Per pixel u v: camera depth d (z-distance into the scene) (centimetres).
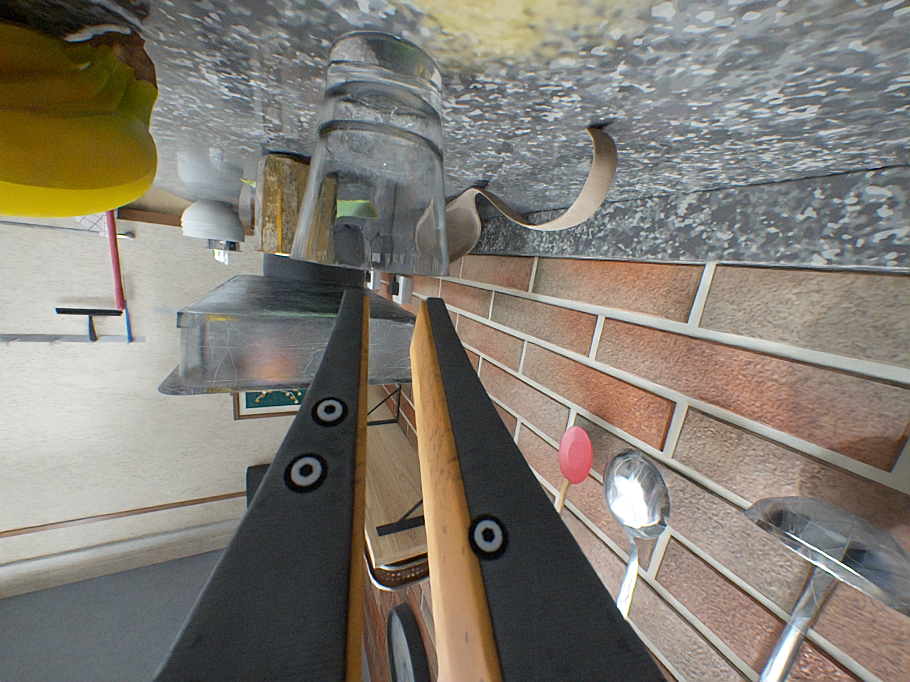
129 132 14.5
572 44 12.6
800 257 23.0
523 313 55.3
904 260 19.2
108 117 13.9
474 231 45.6
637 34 11.7
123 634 159.0
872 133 16.3
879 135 16.4
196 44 15.7
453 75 15.7
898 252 19.3
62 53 15.7
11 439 153.3
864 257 20.5
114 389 164.5
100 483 172.7
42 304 145.6
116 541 183.0
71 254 145.2
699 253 28.7
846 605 23.4
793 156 19.9
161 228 155.5
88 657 149.1
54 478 164.0
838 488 23.7
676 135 19.0
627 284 38.5
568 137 21.0
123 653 152.0
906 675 21.1
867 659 22.5
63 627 158.9
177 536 193.3
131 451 174.7
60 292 146.9
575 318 45.4
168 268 160.6
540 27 12.0
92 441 166.4
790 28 10.7
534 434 52.8
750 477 28.3
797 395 25.7
